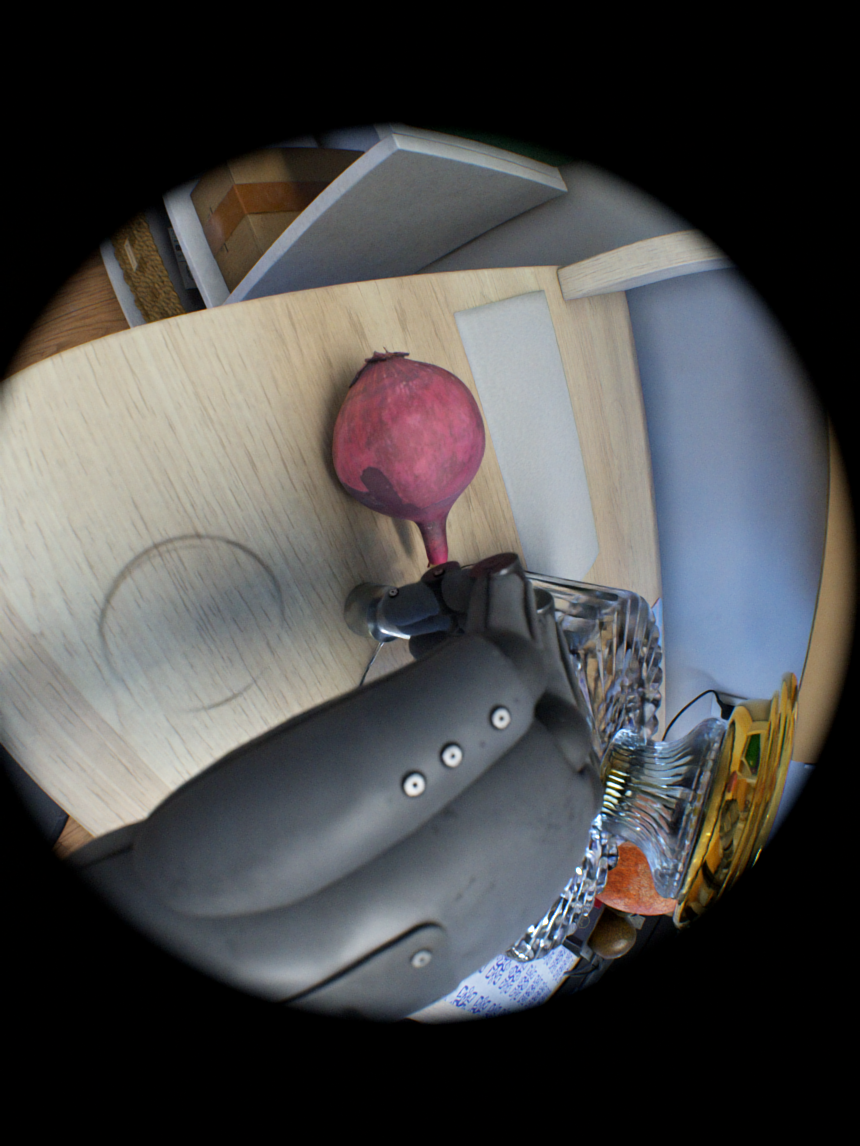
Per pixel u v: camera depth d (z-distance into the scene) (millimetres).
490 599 83
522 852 57
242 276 505
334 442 171
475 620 77
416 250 544
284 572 183
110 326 777
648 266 295
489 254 600
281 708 188
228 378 158
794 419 450
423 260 609
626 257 302
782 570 562
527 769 62
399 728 54
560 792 63
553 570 373
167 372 141
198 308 779
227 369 157
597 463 434
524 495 326
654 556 640
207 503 157
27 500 114
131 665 141
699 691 787
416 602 115
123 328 797
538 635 74
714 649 716
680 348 506
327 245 412
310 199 490
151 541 144
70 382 119
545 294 333
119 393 131
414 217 416
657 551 652
